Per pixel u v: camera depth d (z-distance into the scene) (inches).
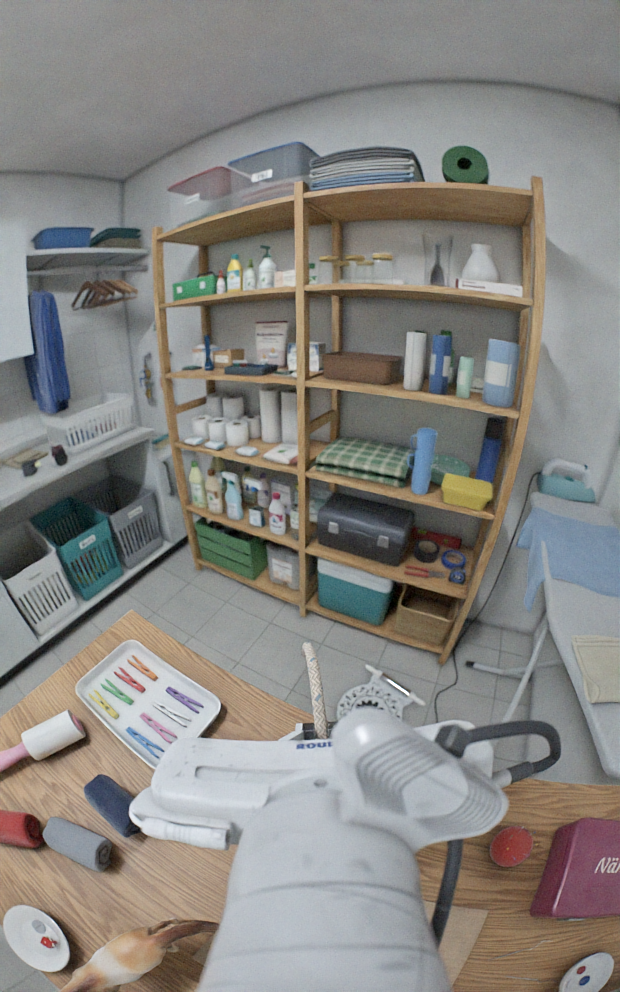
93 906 4.95
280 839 2.92
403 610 55.40
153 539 84.16
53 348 47.75
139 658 20.94
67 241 47.68
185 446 64.36
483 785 3.27
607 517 35.39
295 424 60.57
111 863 7.77
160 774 5.16
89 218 57.34
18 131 22.77
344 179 32.08
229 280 46.86
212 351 60.25
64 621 56.66
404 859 2.53
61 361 50.21
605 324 32.65
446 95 26.24
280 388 62.04
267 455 56.35
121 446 63.12
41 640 51.08
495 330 42.38
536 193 21.88
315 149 40.61
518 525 48.67
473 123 27.47
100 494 81.56
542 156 25.34
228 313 63.46
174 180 54.35
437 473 47.40
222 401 68.66
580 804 8.73
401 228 42.06
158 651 21.88
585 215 26.80
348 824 3.13
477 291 30.88
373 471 48.44
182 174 52.89
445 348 37.17
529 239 32.39
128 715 16.69
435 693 49.86
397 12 11.50
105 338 74.91
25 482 47.22
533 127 23.10
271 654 59.73
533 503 40.26
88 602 62.48
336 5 11.58
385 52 20.43
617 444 38.00
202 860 9.22
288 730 16.97
